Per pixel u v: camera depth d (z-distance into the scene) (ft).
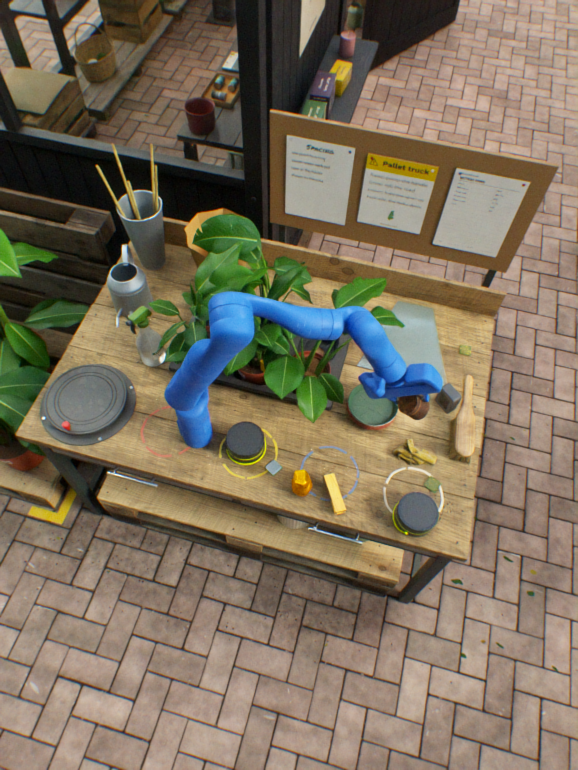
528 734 6.875
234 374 6.117
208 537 7.469
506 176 5.355
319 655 7.268
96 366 6.189
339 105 8.304
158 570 7.771
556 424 9.101
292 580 7.742
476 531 8.160
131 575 7.737
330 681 7.120
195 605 7.548
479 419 6.099
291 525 7.049
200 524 7.147
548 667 7.260
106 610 7.488
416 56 14.566
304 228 6.569
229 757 6.680
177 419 6.011
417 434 5.988
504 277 10.704
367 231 6.355
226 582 7.711
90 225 7.476
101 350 6.444
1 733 6.765
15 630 7.334
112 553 7.873
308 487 5.481
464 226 5.938
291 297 6.914
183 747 6.720
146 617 7.456
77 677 7.074
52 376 6.249
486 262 6.265
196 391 4.707
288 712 6.932
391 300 6.927
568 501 8.428
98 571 7.741
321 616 7.514
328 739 6.798
